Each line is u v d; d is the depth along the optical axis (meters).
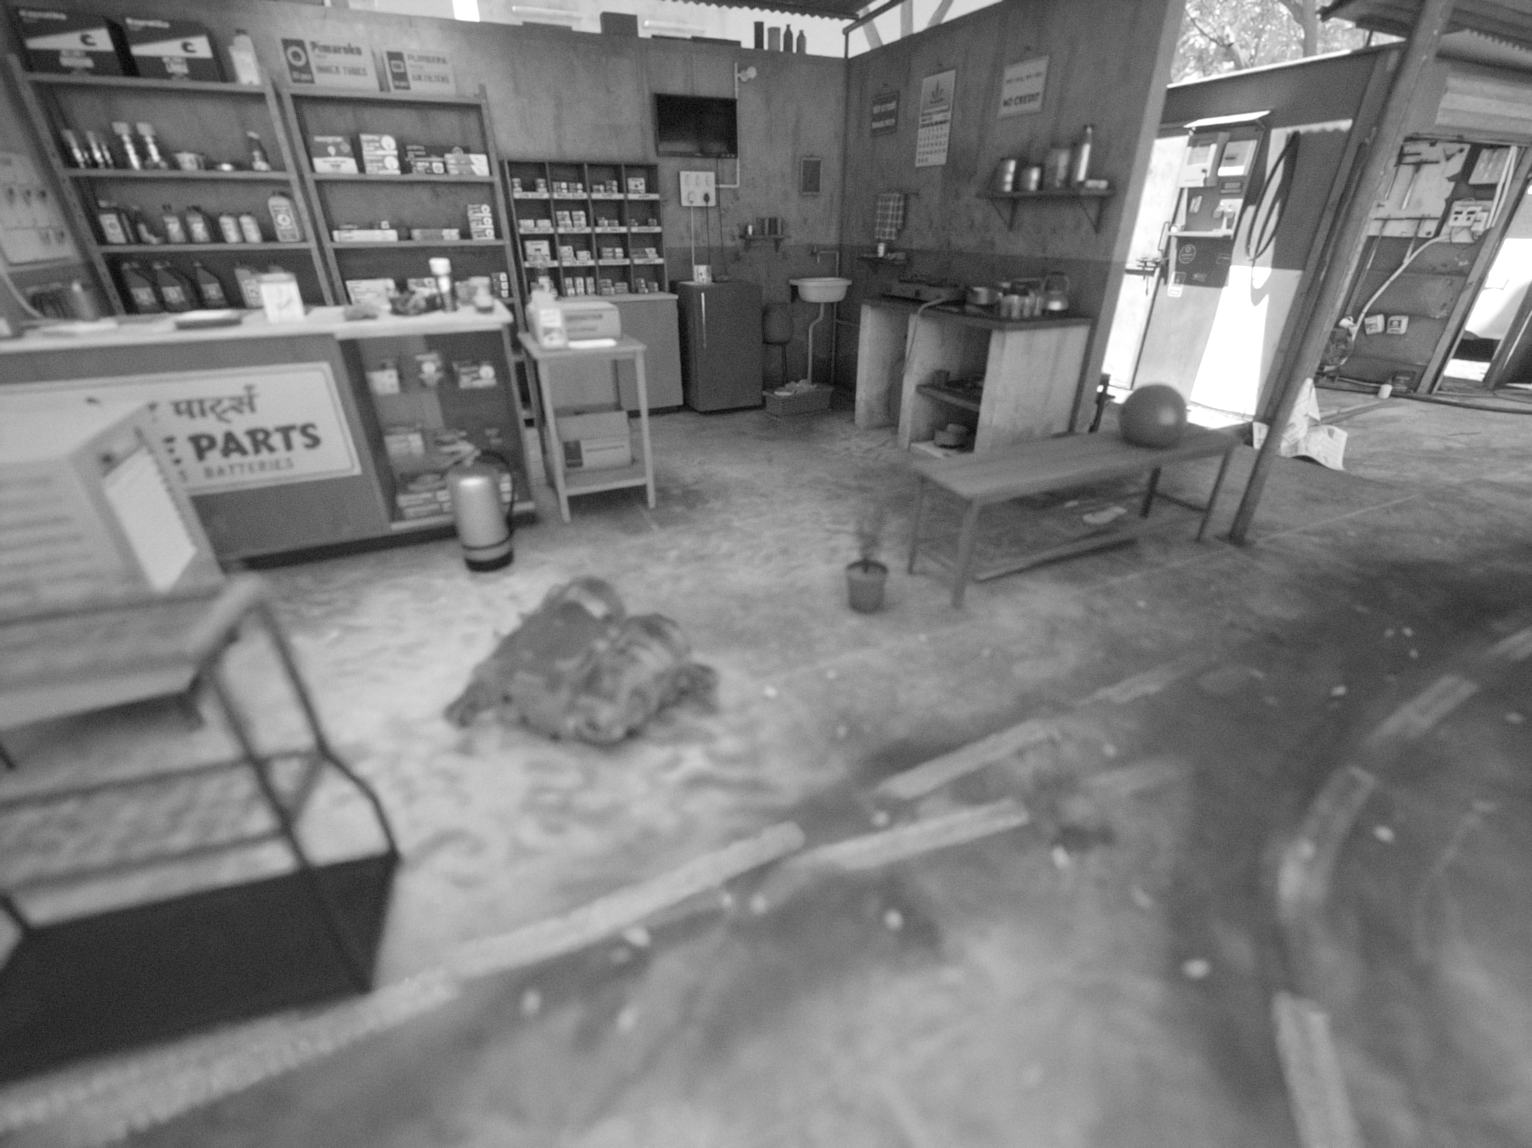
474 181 3.936
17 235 2.655
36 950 1.247
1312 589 2.457
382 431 3.004
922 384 3.741
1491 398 5.062
